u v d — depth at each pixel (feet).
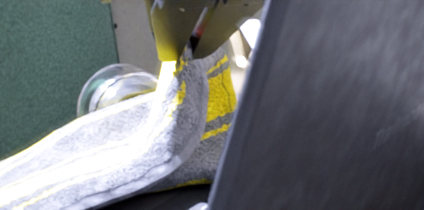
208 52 2.724
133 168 2.534
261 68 1.264
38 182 2.538
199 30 2.663
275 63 1.275
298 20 1.281
